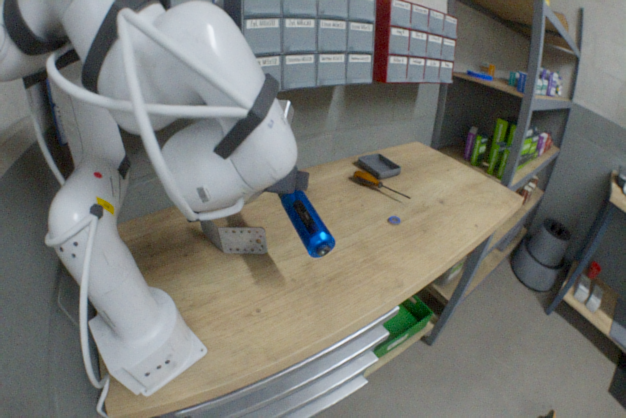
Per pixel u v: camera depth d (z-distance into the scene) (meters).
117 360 0.248
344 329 0.408
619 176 0.902
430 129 1.114
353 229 0.611
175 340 0.308
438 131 1.100
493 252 1.639
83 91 0.127
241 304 0.437
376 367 1.006
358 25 0.559
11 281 0.174
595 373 0.809
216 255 0.532
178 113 0.154
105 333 0.276
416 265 0.517
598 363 0.853
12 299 0.165
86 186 0.209
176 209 0.660
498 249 1.661
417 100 0.986
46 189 0.339
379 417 0.941
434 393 1.012
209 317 0.409
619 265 1.104
